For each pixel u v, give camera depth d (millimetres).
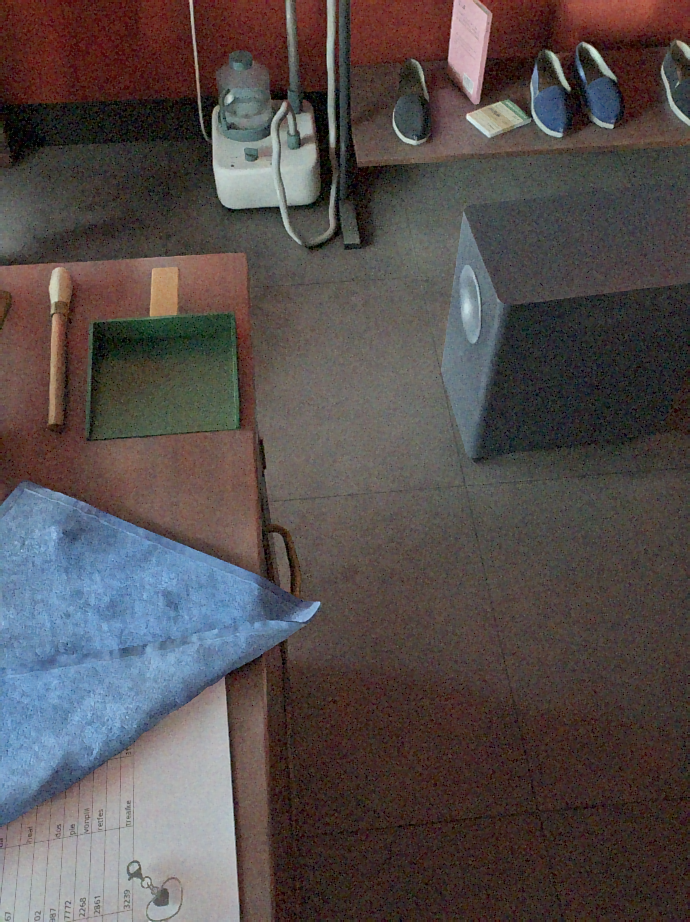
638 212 1381
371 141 1895
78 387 621
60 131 2212
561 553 1520
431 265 1975
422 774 1291
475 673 1386
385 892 1197
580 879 1208
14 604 514
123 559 532
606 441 1671
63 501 556
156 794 451
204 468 578
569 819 1255
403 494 1594
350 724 1335
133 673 484
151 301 649
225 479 573
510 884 1204
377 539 1535
